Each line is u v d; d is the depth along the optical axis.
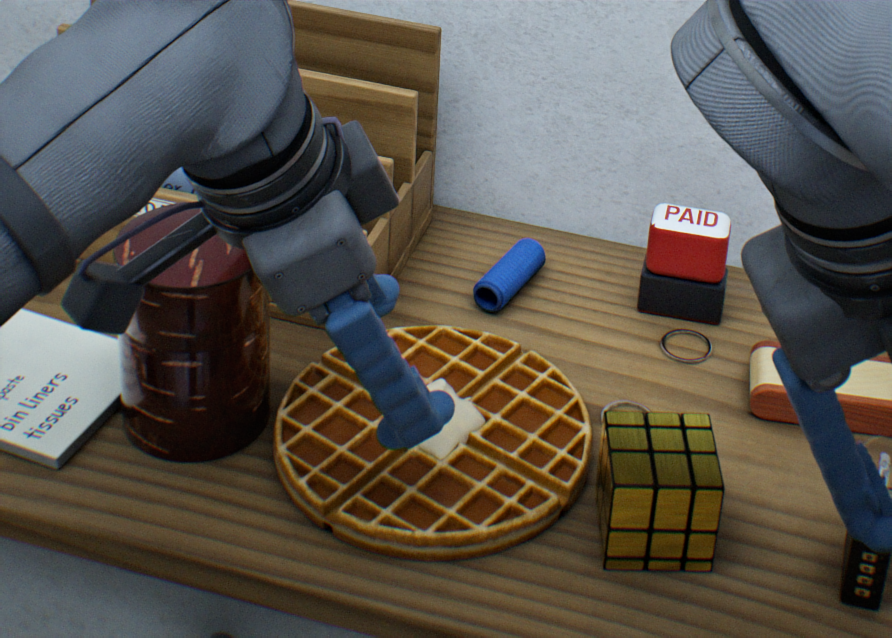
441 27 1.067
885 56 0.476
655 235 0.993
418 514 0.832
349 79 1.015
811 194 0.521
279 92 0.637
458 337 0.961
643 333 1.002
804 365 0.595
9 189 0.578
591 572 0.819
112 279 0.694
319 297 0.708
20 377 0.911
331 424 0.889
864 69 0.481
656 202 1.078
